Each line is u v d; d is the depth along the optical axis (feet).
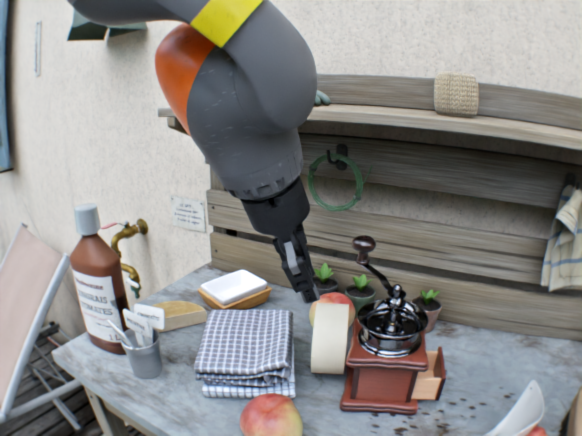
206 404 1.777
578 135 1.522
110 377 1.904
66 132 4.436
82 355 2.058
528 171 1.940
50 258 4.167
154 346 1.896
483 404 1.621
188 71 1.173
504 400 1.620
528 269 2.054
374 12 2.407
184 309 2.486
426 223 2.339
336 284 2.654
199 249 3.714
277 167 1.378
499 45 2.063
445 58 2.268
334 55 2.631
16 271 4.491
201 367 1.800
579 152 1.952
